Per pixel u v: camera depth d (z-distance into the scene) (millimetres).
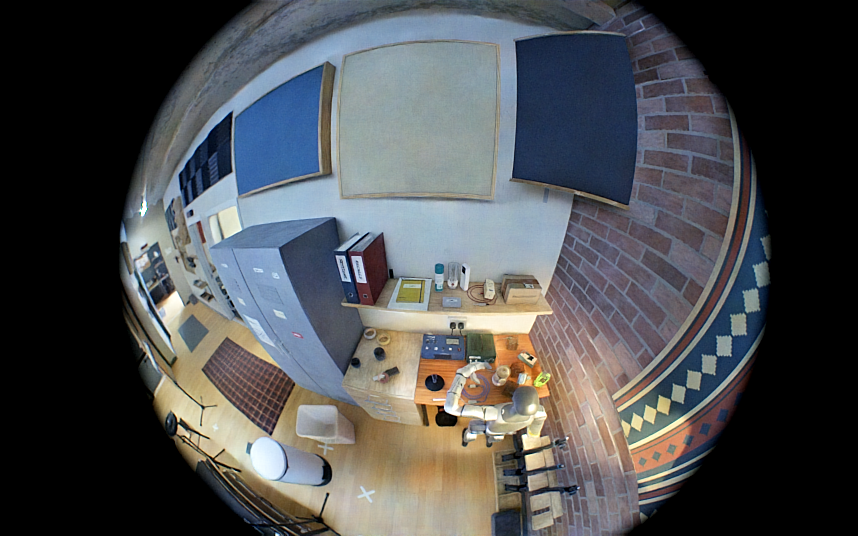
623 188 470
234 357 1313
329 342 883
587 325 723
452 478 846
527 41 403
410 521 420
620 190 483
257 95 461
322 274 855
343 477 690
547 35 317
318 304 812
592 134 478
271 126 567
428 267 1118
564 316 944
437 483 798
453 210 947
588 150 523
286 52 334
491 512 499
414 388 961
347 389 917
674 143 181
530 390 592
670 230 288
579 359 728
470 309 914
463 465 964
